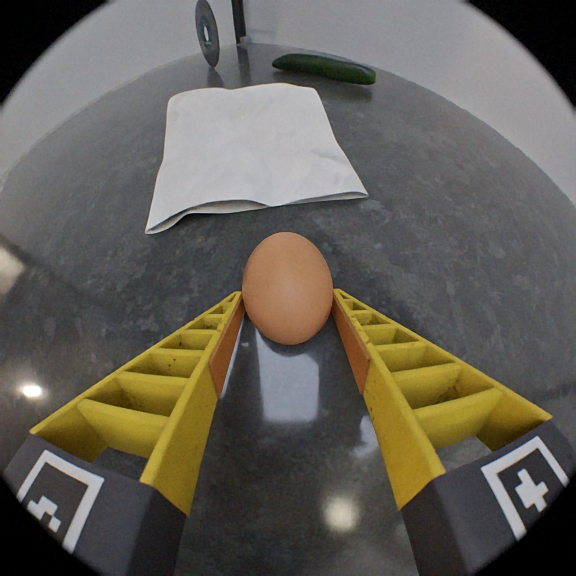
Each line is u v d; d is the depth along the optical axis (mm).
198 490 87
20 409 91
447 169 184
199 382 52
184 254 142
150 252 144
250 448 97
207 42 293
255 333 121
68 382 106
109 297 130
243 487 89
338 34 345
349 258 139
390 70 347
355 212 155
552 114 146
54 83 262
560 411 85
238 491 88
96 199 173
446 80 275
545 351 108
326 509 83
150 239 149
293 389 110
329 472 92
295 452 97
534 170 217
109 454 90
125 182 180
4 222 185
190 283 134
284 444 98
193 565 64
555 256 145
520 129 223
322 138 192
